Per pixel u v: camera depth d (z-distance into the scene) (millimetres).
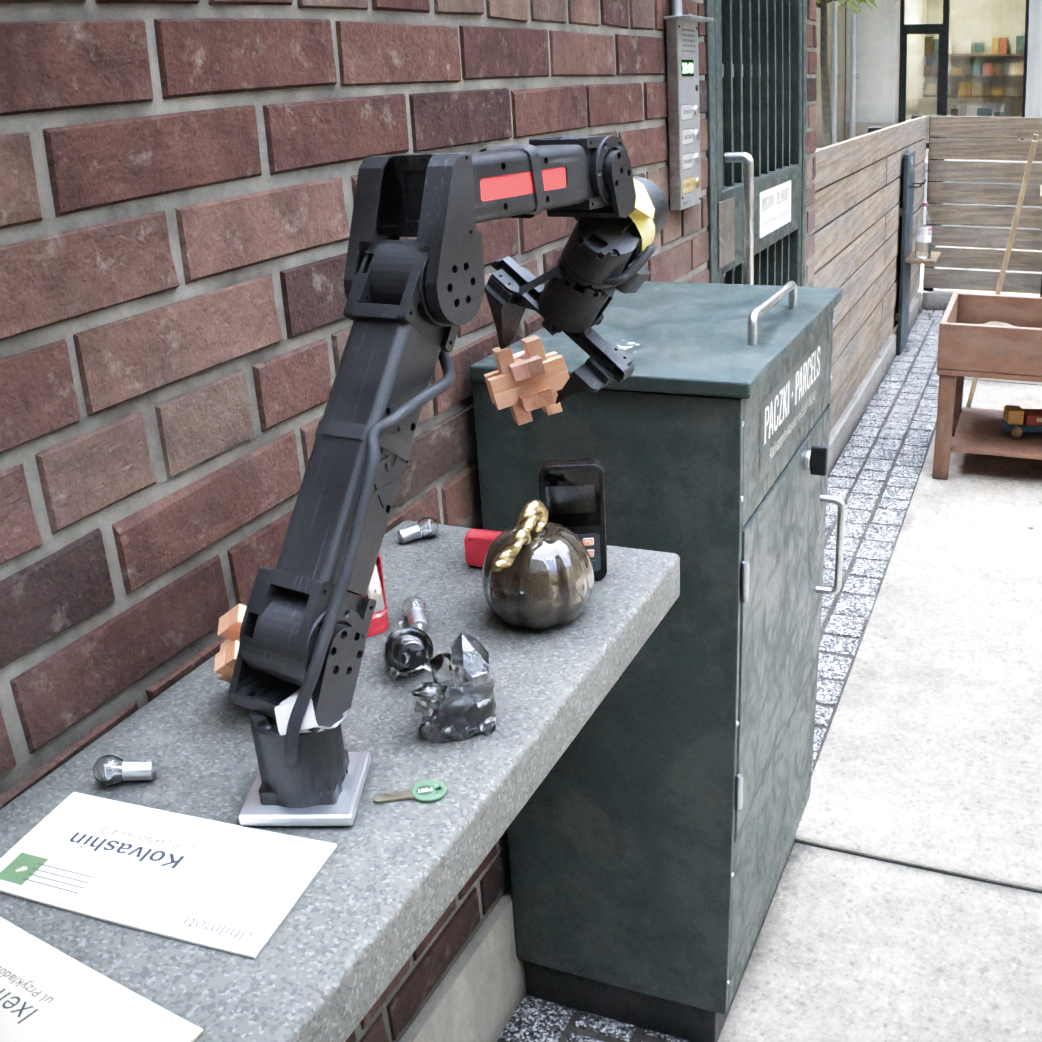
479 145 1342
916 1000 1681
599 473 1043
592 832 1537
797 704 1787
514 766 805
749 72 2482
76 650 834
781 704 1642
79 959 624
